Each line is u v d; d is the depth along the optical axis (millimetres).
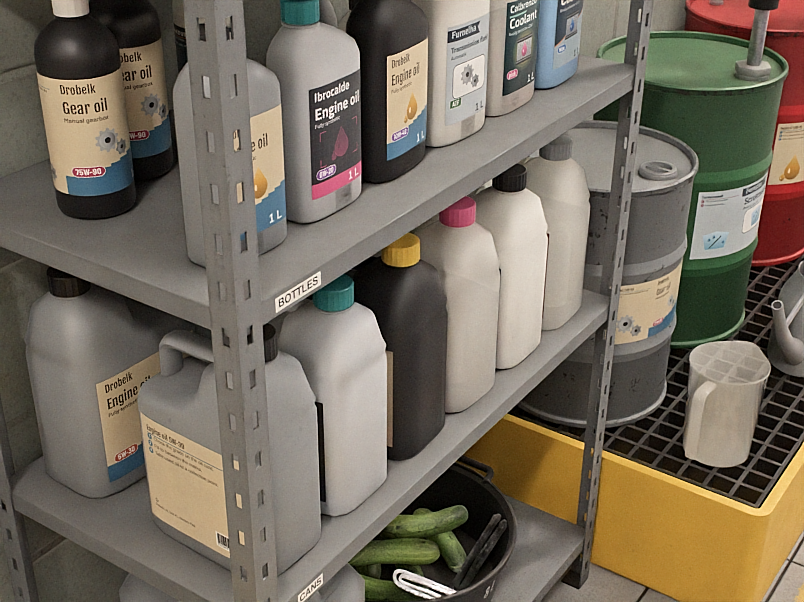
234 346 1130
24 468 1558
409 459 1582
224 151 1028
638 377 2237
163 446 1362
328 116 1247
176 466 1362
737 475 2177
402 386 1515
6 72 1384
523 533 2209
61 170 1267
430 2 1395
